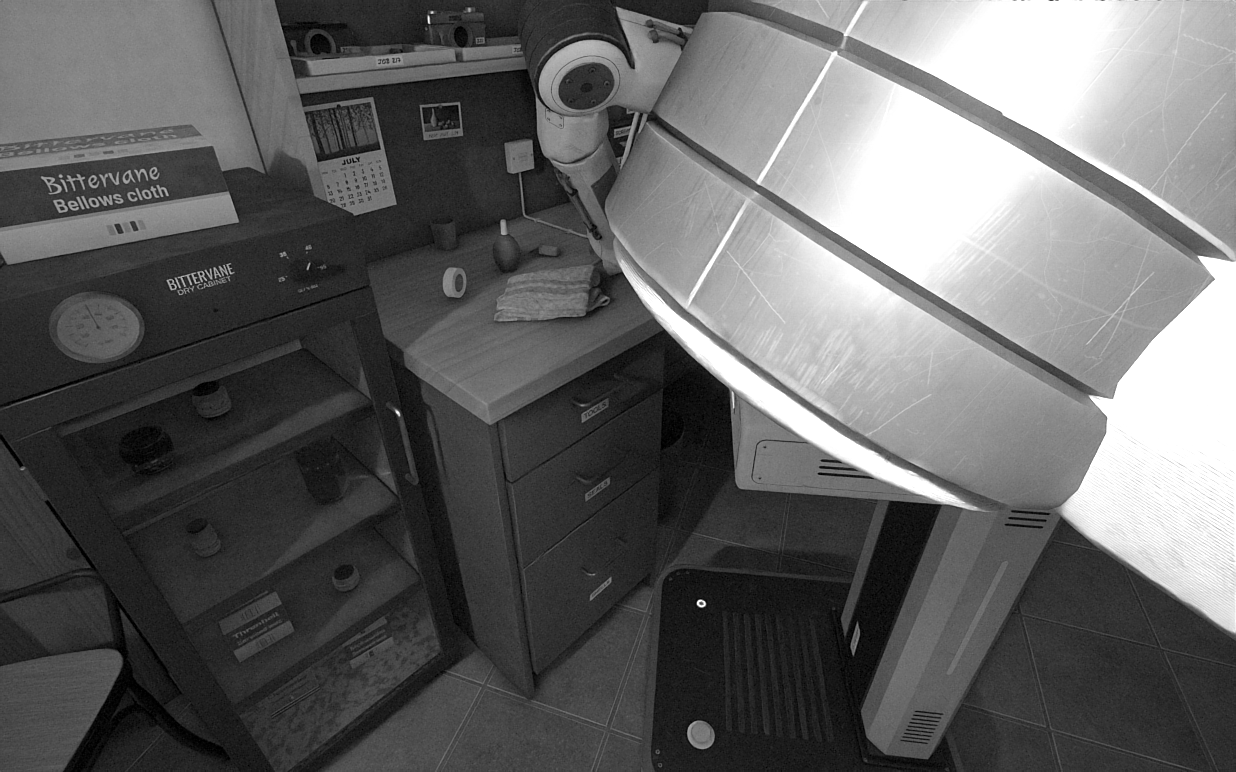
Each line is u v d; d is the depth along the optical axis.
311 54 1.018
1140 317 0.070
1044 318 0.070
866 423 0.078
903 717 0.955
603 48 0.571
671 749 1.044
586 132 0.674
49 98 0.887
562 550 1.214
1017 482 0.082
